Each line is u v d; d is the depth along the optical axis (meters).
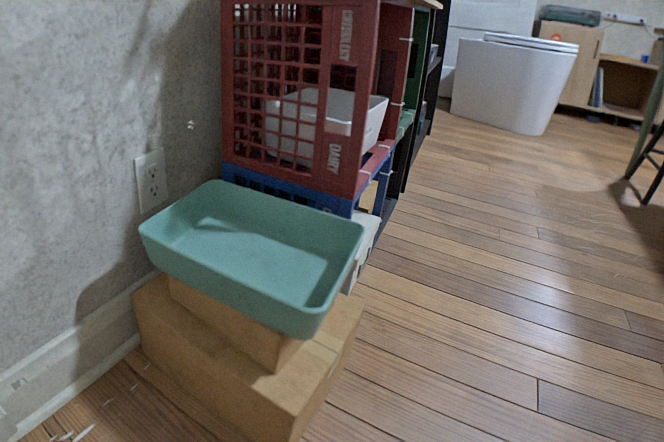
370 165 0.654
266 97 0.598
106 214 0.567
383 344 0.637
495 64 1.816
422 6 0.773
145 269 0.676
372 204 1.010
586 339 0.554
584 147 1.602
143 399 0.542
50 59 0.429
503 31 2.169
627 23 1.979
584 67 1.999
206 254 0.539
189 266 0.447
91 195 0.534
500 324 0.640
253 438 0.467
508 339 0.603
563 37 2.039
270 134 0.682
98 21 0.473
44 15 0.407
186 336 0.493
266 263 0.517
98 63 0.491
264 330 0.413
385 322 0.689
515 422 0.439
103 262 0.583
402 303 0.736
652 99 1.088
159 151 0.630
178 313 0.536
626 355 0.491
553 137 1.760
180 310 0.542
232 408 0.473
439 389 0.527
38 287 0.484
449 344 0.615
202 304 0.499
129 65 0.537
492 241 0.917
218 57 0.711
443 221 1.034
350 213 0.564
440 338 0.633
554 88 1.617
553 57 1.542
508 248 0.879
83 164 0.510
